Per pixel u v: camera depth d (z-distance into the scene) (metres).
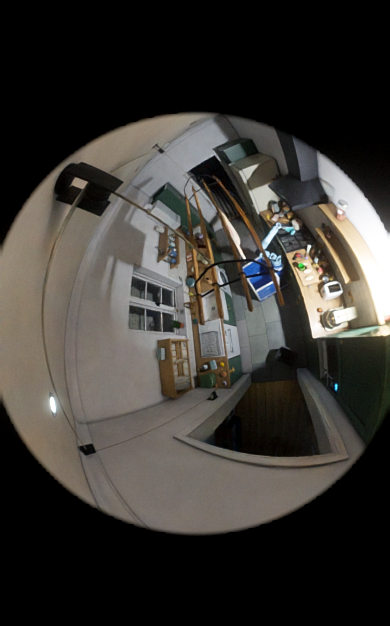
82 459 0.209
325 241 0.690
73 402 0.595
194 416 1.012
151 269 1.736
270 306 2.275
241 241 2.762
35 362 0.125
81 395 0.701
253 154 0.702
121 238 1.325
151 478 0.286
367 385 0.189
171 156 0.987
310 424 0.948
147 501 0.140
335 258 0.645
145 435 0.679
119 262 1.293
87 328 0.910
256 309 2.454
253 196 1.308
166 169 1.279
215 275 0.553
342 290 0.773
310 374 1.322
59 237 0.083
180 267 2.363
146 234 1.733
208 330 2.052
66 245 0.228
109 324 1.114
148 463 0.394
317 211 0.658
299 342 1.852
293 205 0.633
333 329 0.930
